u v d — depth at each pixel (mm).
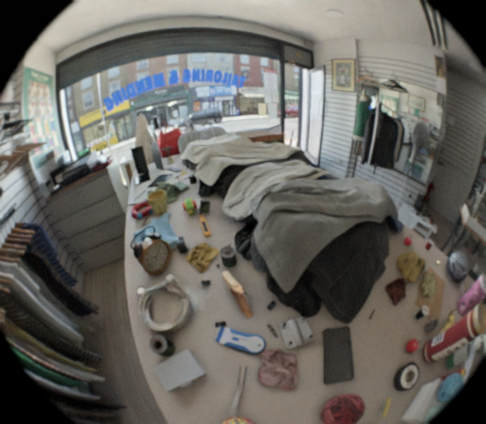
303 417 154
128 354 740
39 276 369
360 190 481
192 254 549
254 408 187
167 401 178
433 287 307
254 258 465
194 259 543
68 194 906
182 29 1188
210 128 1746
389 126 1582
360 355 254
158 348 278
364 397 154
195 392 213
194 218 736
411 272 373
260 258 440
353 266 378
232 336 332
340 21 1046
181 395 200
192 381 236
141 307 363
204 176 852
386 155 1822
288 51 2098
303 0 767
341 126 2621
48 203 783
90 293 1098
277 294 414
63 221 941
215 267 521
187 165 1271
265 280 478
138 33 925
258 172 701
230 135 1456
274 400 202
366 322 324
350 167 2619
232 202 677
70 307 580
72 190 949
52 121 778
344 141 2707
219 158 830
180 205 830
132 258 539
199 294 440
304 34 1780
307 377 240
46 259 471
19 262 210
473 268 610
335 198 440
